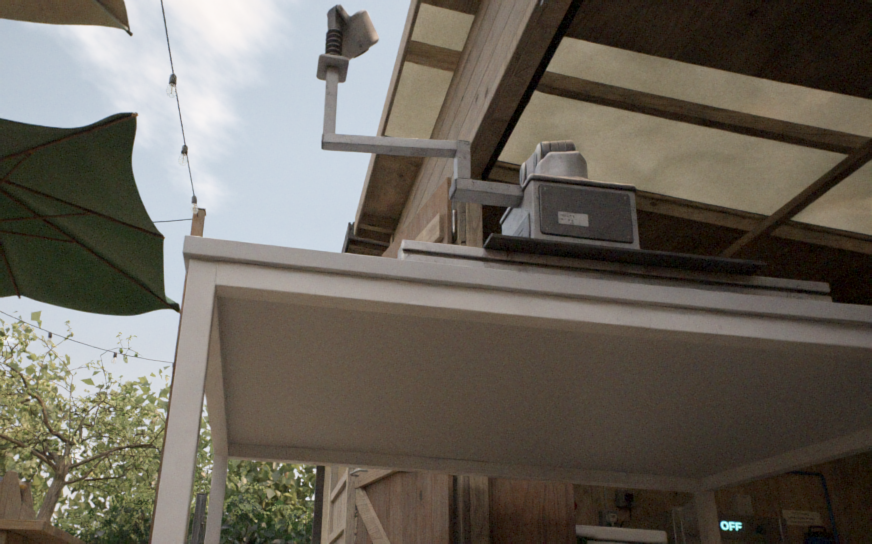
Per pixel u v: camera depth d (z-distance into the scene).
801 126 3.093
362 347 1.348
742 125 3.051
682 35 2.769
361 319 1.227
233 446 2.091
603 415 1.701
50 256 3.942
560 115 3.258
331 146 1.362
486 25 2.521
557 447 2.002
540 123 3.320
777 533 3.232
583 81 3.009
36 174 3.304
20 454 11.299
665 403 1.599
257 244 1.053
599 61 2.956
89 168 3.090
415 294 1.079
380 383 1.541
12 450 11.340
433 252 1.113
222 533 12.524
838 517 3.923
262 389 1.609
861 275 4.067
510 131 2.556
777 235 3.710
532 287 1.103
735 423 1.720
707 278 1.172
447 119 3.001
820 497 3.947
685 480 2.281
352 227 4.391
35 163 3.241
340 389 1.590
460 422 1.804
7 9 2.534
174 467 0.939
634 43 2.827
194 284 1.028
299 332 1.291
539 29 2.063
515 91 2.290
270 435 1.994
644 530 3.114
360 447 2.089
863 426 1.702
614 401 1.599
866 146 2.858
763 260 4.051
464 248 1.121
